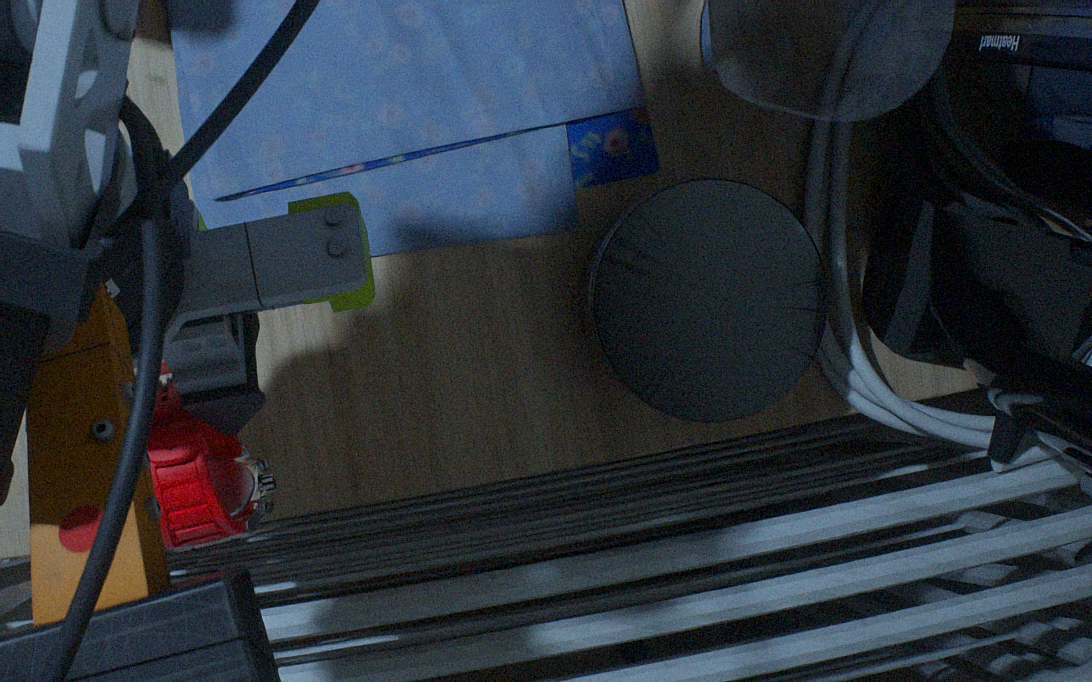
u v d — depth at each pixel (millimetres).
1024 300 485
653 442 505
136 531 286
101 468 299
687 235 464
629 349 464
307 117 501
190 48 497
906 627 461
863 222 505
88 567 221
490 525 1235
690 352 464
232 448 499
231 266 381
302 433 505
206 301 376
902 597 755
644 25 505
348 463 505
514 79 501
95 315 330
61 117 226
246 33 501
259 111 501
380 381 505
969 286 485
